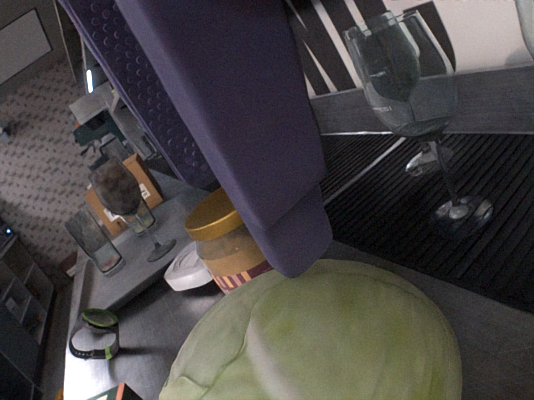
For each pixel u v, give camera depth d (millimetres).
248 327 146
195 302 518
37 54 3373
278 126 85
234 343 145
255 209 95
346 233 470
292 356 131
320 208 124
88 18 107
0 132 3684
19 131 3950
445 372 142
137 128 2499
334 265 182
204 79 67
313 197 117
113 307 615
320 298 152
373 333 138
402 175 519
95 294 743
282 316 146
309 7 660
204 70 66
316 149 98
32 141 4033
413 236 389
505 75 416
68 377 502
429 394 131
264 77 75
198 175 174
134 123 2487
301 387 124
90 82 2863
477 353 238
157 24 55
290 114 86
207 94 68
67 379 498
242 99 74
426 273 337
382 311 147
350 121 768
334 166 668
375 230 437
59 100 4113
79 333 623
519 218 318
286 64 77
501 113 456
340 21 622
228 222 315
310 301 151
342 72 711
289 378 127
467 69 476
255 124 80
